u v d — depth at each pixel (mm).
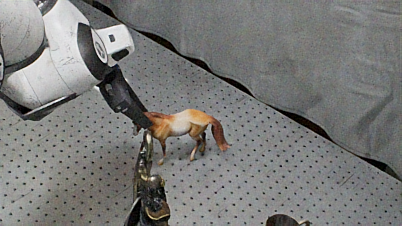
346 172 1620
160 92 1786
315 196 1546
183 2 1844
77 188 1486
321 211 1511
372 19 1489
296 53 1677
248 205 1502
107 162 1560
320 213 1506
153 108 1729
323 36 1620
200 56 1914
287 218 1291
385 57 1513
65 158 1555
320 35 1624
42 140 1593
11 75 1099
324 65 1653
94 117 1678
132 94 1437
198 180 1548
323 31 1614
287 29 1656
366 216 1514
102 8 2155
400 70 1513
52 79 1149
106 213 1440
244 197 1520
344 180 1598
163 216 1151
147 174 1217
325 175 1604
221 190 1529
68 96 1170
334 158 1655
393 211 1535
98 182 1507
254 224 1460
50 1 1179
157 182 1148
